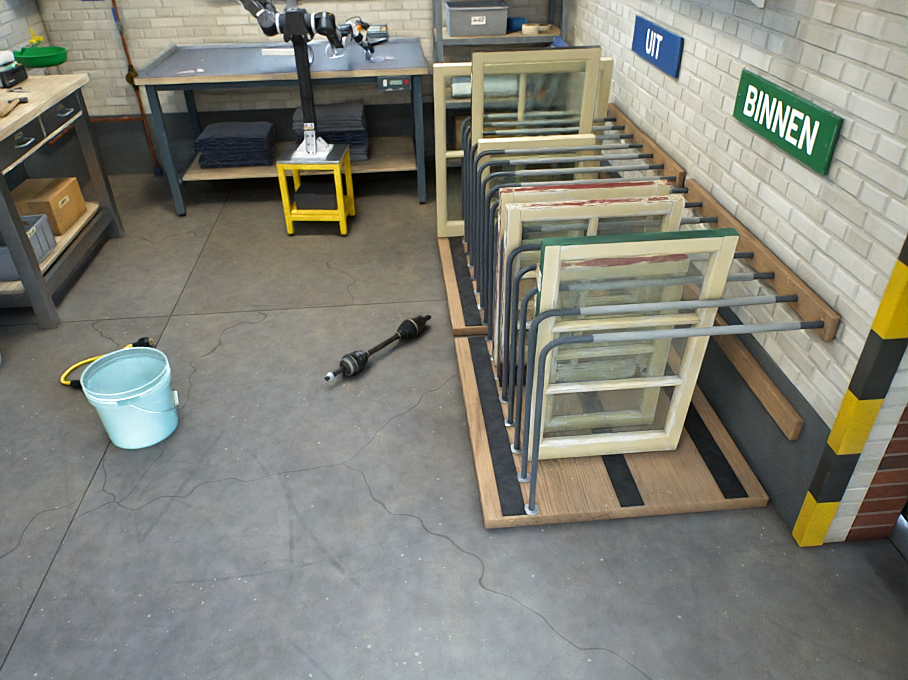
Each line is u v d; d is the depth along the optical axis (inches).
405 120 202.56
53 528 91.47
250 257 157.25
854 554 85.84
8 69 140.11
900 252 66.13
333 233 167.31
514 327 94.83
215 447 104.16
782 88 84.15
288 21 143.54
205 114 196.70
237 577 84.50
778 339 89.21
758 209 92.20
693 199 109.36
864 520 85.42
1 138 115.97
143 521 92.22
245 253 159.00
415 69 160.54
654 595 81.41
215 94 193.99
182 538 89.70
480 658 75.17
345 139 181.33
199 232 169.09
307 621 79.29
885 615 78.71
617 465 96.76
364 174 200.92
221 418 109.81
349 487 96.79
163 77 156.90
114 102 192.78
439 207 155.03
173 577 84.66
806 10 79.02
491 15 174.70
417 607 80.59
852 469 79.67
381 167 180.58
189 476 99.12
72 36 182.72
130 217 177.50
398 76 161.06
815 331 78.95
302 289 144.40
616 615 79.28
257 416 110.08
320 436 105.84
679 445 100.25
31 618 80.22
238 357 123.95
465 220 154.46
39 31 177.85
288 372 119.88
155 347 127.38
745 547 87.01
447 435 105.55
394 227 169.64
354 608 80.61
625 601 80.79
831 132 74.68
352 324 132.60
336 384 116.78
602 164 160.48
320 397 113.89
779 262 86.82
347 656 75.62
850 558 85.34
